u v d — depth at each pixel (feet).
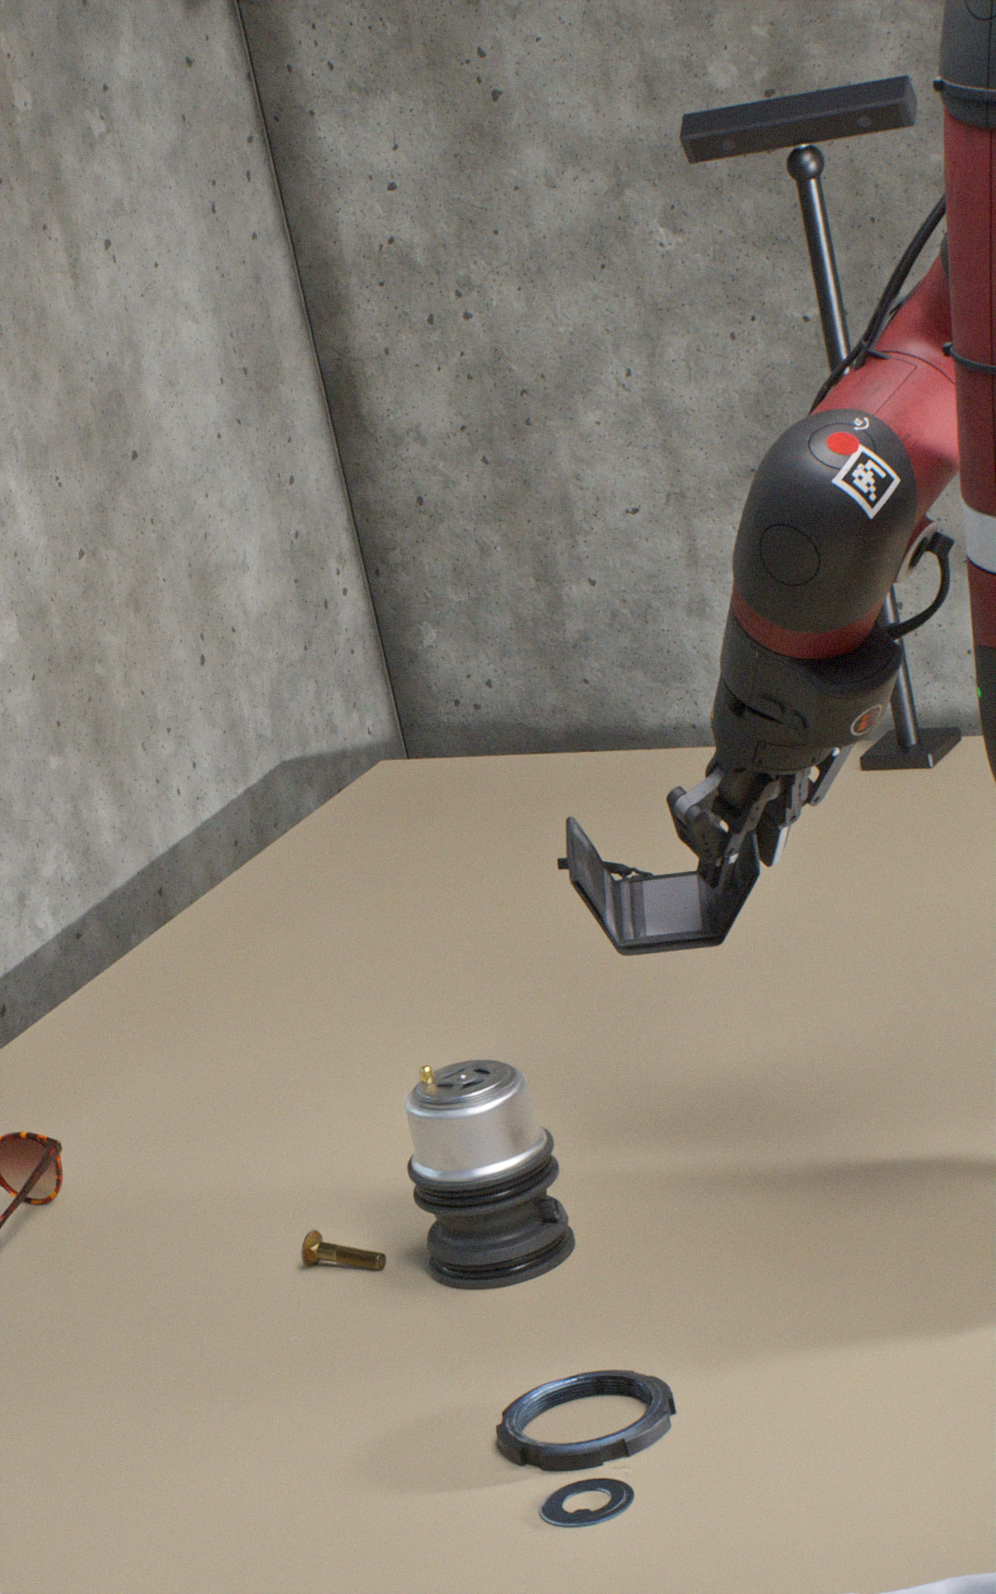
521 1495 7.582
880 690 7.944
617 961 9.927
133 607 11.505
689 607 12.045
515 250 11.834
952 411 7.848
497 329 11.969
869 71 11.095
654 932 8.595
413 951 10.320
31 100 11.097
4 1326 8.820
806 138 10.175
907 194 11.189
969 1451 7.338
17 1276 9.047
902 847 10.177
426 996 10.014
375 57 11.793
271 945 10.606
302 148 12.031
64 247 11.226
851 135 10.144
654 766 11.187
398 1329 8.348
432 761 11.686
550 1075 9.376
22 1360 8.639
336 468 12.404
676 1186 8.663
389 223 11.995
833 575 7.735
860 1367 7.727
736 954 9.786
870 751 10.760
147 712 11.564
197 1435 8.123
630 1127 9.001
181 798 11.707
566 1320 8.204
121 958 10.786
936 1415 7.487
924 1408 7.522
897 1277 8.032
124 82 11.465
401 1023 9.890
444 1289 8.469
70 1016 10.476
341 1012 10.051
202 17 11.792
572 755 11.440
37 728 11.124
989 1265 7.986
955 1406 7.501
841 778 10.744
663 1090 9.144
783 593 7.800
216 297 11.855
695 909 8.639
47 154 11.159
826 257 10.283
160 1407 8.278
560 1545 7.376
